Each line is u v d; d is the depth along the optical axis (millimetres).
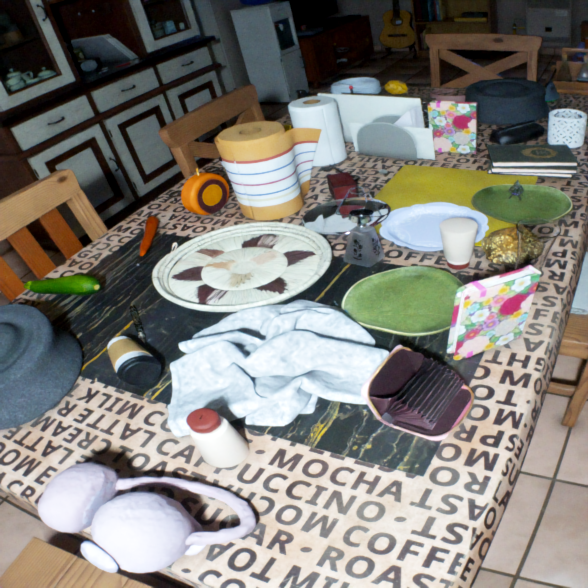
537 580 1116
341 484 660
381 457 683
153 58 2685
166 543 526
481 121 1546
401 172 1335
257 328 909
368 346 802
